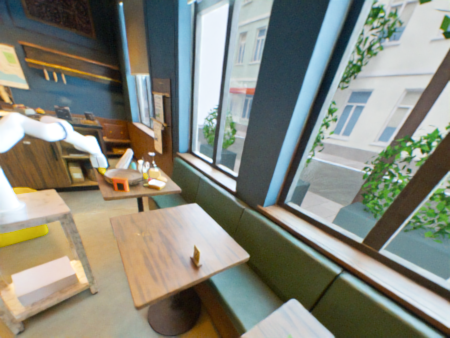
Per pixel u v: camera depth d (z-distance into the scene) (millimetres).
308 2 855
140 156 4070
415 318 730
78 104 3837
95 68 3713
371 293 800
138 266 846
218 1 1483
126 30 3179
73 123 2406
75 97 3769
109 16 3524
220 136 1816
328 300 916
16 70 3263
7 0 2930
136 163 4418
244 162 1365
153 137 2974
